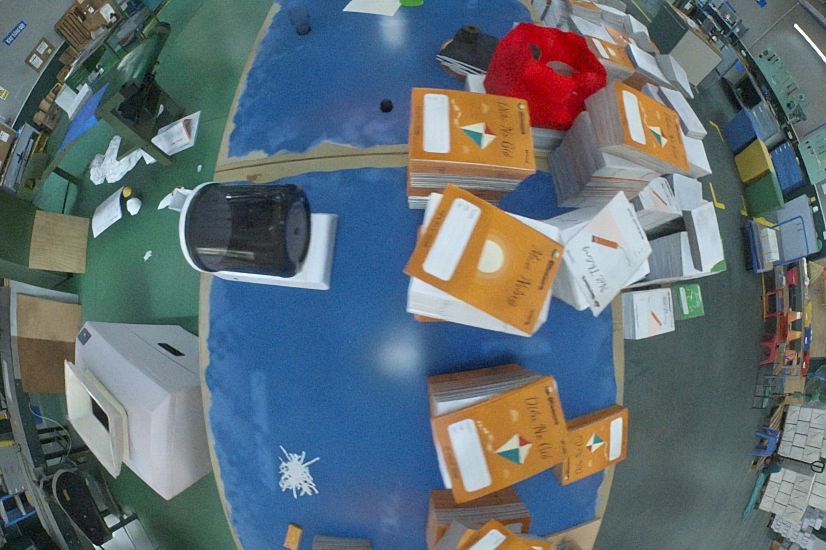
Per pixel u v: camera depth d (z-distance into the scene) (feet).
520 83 2.008
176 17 6.877
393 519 2.209
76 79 4.237
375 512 2.221
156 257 5.117
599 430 2.125
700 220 2.424
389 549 2.137
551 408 1.548
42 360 2.897
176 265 5.094
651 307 2.841
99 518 2.219
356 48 3.051
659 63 2.855
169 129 5.233
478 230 1.562
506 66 2.144
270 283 2.491
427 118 1.692
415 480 2.287
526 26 2.041
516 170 1.708
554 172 2.698
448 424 1.537
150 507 3.990
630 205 1.802
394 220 2.673
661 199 2.644
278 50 3.068
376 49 3.047
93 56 4.310
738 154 5.686
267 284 2.565
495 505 1.951
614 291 1.773
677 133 1.579
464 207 1.572
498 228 1.567
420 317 1.738
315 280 2.274
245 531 2.107
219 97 5.803
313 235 2.332
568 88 1.867
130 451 1.955
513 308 1.524
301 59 3.025
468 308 1.572
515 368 2.260
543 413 1.541
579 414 2.386
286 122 2.853
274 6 3.292
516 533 1.644
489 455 1.473
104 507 3.575
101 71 5.637
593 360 2.474
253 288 2.557
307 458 2.306
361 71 2.977
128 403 2.065
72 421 1.596
